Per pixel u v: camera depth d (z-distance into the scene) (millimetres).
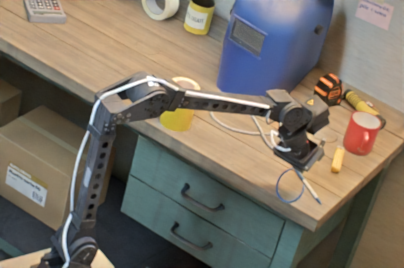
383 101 3345
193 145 2941
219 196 2993
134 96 2373
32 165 3618
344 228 3451
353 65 3360
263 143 3016
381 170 3309
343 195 2896
